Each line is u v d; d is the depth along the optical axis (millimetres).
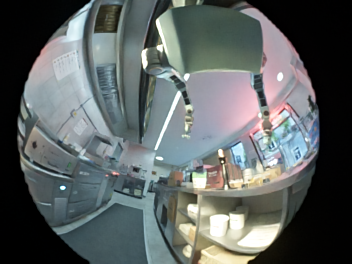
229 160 2558
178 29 88
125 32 567
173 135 3131
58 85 310
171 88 1633
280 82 589
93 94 1008
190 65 152
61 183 226
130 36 637
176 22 75
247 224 177
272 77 670
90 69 677
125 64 1020
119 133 2287
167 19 74
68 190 283
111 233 389
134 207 1589
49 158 171
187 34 95
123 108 1779
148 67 255
